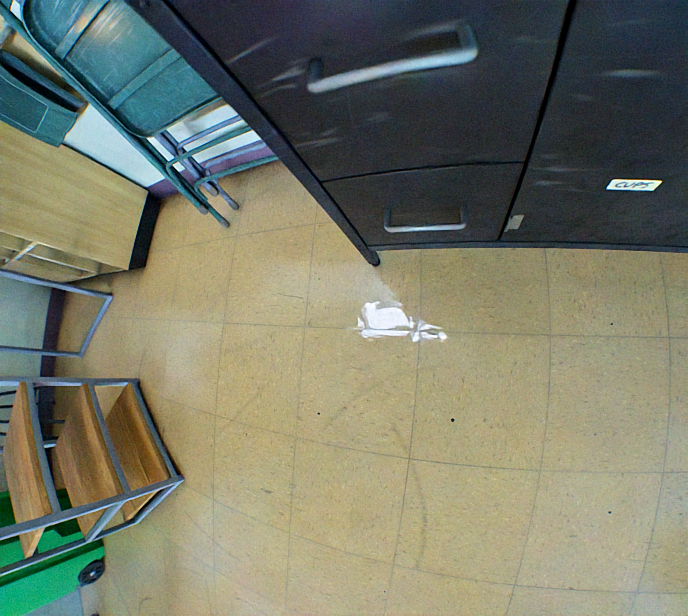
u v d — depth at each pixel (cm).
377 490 61.6
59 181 73.6
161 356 99.5
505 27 12.8
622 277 46.6
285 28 15.3
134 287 115.8
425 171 31.8
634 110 15.1
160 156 65.4
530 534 45.9
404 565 55.2
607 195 27.3
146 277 112.5
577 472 44.7
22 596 64.9
